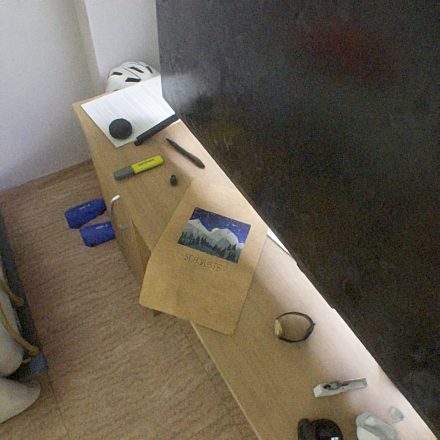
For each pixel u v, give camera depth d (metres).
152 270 0.676
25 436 1.096
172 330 1.349
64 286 1.426
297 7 0.394
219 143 0.711
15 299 1.062
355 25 0.339
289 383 0.563
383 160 0.376
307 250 0.581
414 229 0.375
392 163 0.367
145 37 1.284
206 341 0.597
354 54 0.354
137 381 1.230
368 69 0.347
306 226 0.557
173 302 0.634
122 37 1.237
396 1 0.292
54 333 1.309
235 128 0.631
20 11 1.141
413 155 0.341
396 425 0.531
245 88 0.553
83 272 1.469
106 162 0.832
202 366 1.276
